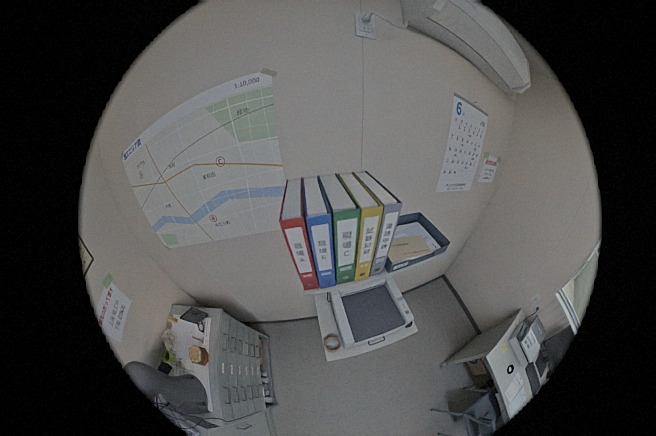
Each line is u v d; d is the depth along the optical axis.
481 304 1.007
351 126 0.433
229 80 0.234
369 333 0.616
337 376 0.896
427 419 0.365
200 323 0.493
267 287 0.859
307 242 0.347
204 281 0.703
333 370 0.946
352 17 0.167
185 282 0.668
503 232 0.817
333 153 0.479
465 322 1.123
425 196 0.701
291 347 1.112
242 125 0.340
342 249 0.390
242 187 0.461
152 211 0.345
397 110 0.418
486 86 0.325
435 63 0.289
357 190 0.406
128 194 0.225
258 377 0.623
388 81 0.346
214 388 0.247
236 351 0.582
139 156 0.194
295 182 0.462
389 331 0.646
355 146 0.480
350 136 0.454
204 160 0.355
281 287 0.888
